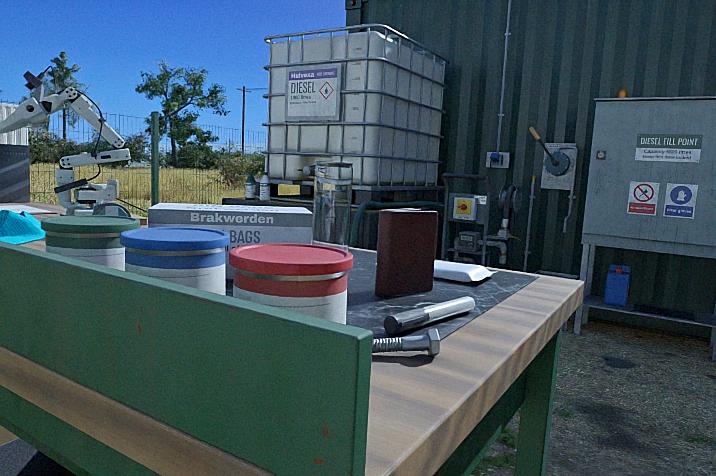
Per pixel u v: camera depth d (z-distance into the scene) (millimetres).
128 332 305
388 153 3487
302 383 236
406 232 618
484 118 4123
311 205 3413
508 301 629
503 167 4050
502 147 4104
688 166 3021
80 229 513
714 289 3400
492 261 4232
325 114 3398
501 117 4006
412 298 615
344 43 3319
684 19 3380
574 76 3754
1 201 1522
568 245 3905
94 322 323
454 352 439
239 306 256
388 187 3454
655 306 3487
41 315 359
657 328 3637
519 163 4010
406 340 420
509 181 4080
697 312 3374
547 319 566
